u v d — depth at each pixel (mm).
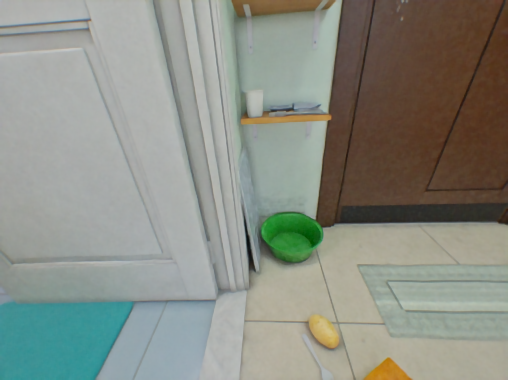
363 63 774
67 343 688
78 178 544
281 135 917
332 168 965
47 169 533
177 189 552
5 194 573
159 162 514
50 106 455
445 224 1110
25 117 468
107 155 511
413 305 737
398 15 697
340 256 958
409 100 824
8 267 721
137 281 748
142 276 734
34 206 592
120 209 593
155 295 788
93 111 459
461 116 844
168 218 601
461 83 786
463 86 790
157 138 483
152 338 694
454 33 713
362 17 689
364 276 853
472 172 961
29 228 634
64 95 444
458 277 824
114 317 757
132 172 540
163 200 570
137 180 551
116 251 678
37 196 575
